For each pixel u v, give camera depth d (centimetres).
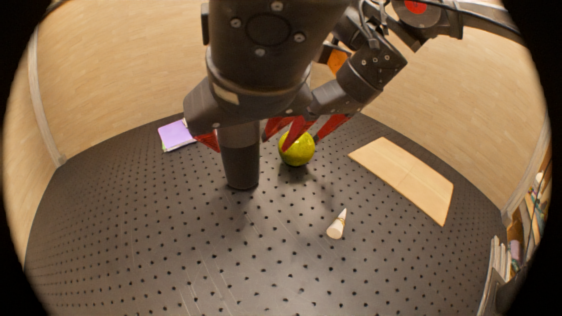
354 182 34.5
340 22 15.1
